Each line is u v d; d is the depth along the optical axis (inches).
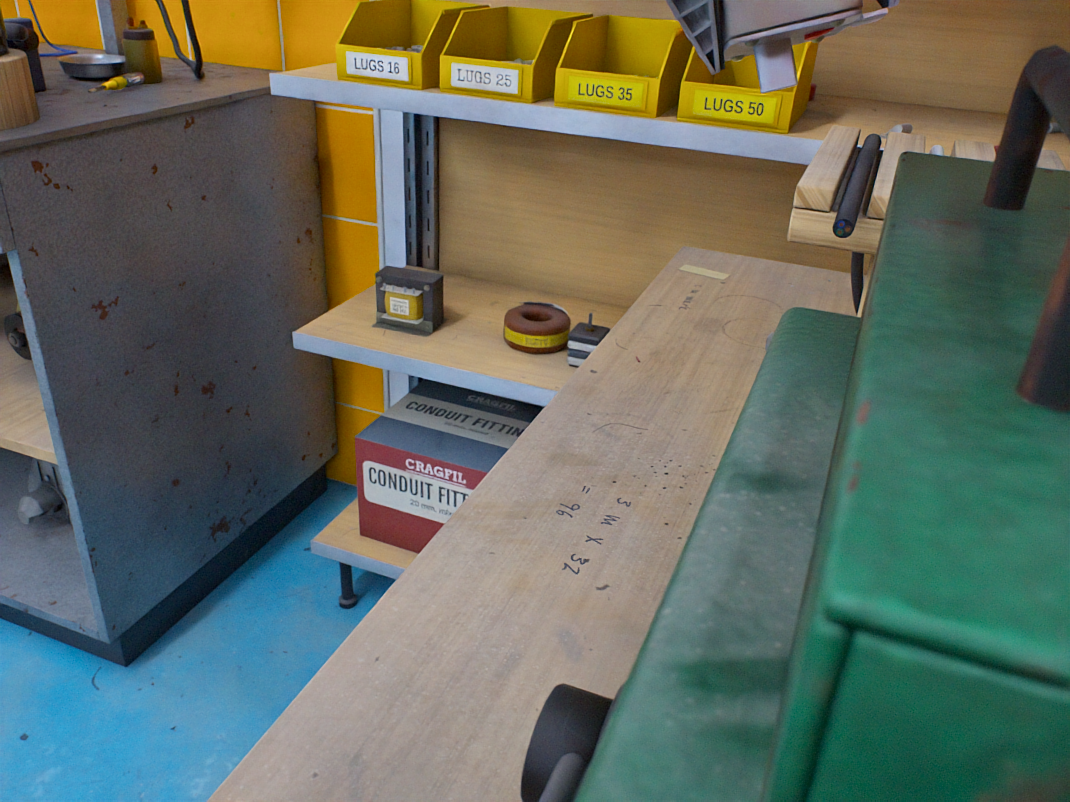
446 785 14.17
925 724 3.34
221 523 62.50
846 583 3.31
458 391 63.50
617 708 5.64
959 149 21.06
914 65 47.75
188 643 59.94
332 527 61.67
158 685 56.58
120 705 55.02
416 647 16.82
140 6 64.81
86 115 46.12
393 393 71.75
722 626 6.19
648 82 39.77
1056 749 3.18
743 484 7.81
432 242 62.85
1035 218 8.02
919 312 5.81
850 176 20.12
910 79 48.09
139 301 50.83
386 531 59.82
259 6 61.22
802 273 36.90
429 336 53.43
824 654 3.38
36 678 56.60
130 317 50.46
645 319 31.67
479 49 46.25
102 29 63.92
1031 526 3.70
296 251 63.77
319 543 60.01
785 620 6.28
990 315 5.82
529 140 57.62
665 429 24.70
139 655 58.64
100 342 48.82
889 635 3.26
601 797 4.94
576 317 57.18
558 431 24.31
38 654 58.41
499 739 15.02
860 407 4.61
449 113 43.29
